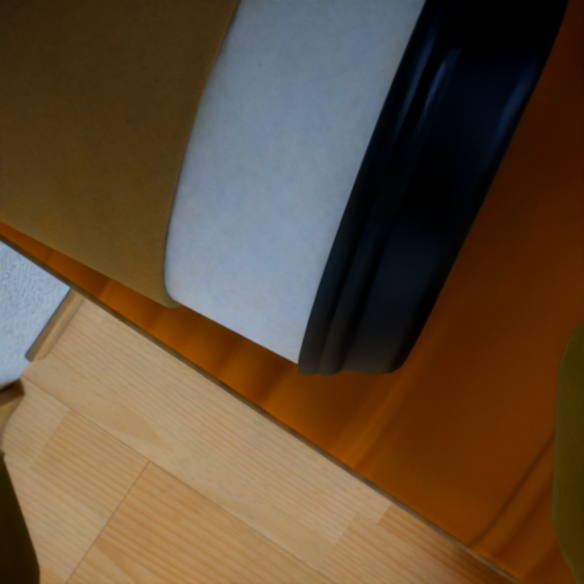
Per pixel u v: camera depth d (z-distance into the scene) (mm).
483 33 124
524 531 187
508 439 187
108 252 139
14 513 91
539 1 130
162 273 138
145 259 136
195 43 123
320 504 941
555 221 186
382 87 120
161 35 124
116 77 125
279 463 940
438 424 187
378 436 187
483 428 187
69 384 938
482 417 187
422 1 123
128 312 189
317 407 187
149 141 126
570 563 95
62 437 939
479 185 123
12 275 689
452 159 122
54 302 873
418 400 187
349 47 122
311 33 123
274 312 135
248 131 124
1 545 89
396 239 124
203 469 940
